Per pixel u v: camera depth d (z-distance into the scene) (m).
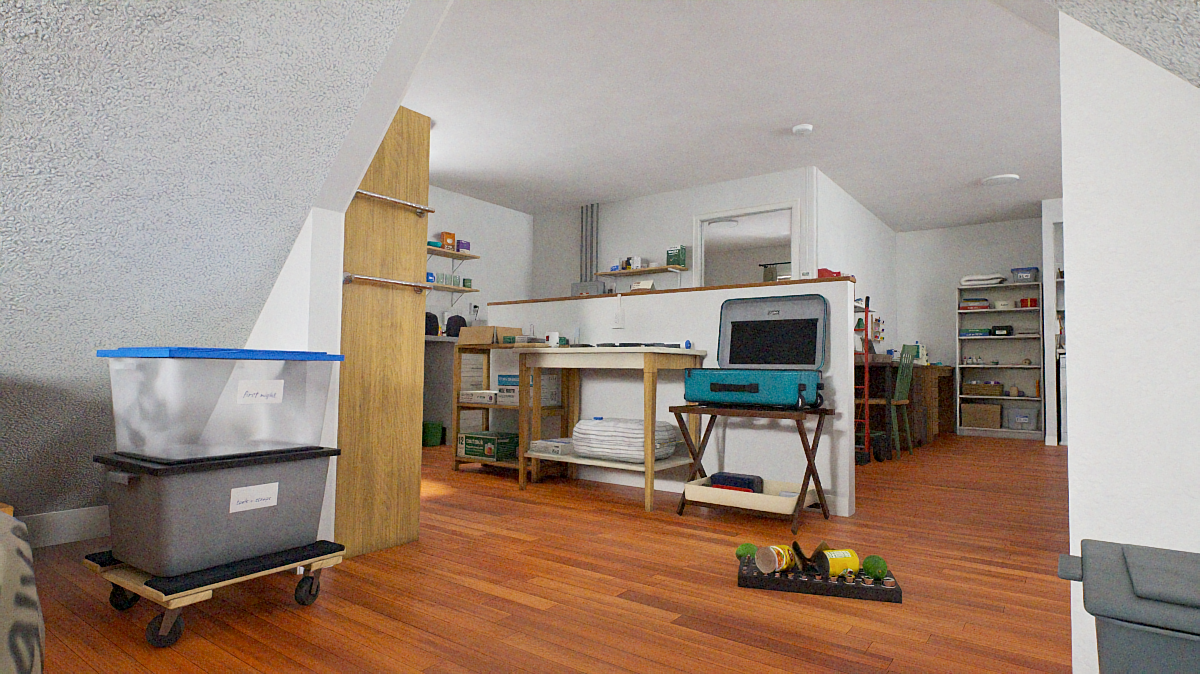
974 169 5.277
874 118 4.253
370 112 1.935
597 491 3.418
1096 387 0.847
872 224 6.769
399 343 2.345
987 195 6.032
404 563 2.114
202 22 1.523
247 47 1.617
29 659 0.290
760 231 7.705
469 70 3.648
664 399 3.498
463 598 1.800
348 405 2.175
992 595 1.884
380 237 2.288
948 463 4.691
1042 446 5.919
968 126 4.367
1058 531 2.675
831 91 3.855
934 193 5.990
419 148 2.432
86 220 1.676
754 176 5.535
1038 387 6.663
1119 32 0.823
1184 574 0.640
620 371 3.681
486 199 6.422
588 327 3.834
